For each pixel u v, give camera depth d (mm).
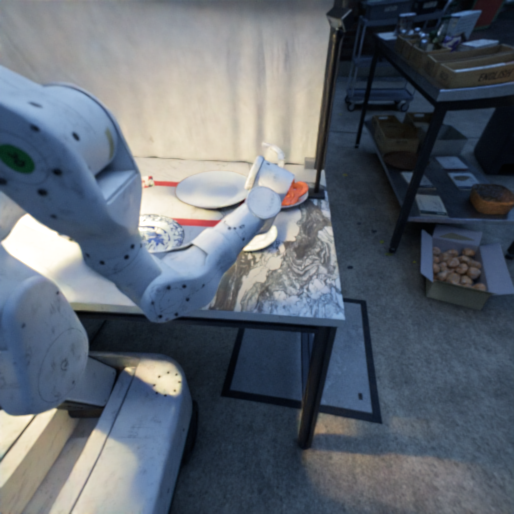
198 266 618
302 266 865
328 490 1098
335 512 1063
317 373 902
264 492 1090
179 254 649
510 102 1514
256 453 1169
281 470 1133
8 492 835
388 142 2532
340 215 2376
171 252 674
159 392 938
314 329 775
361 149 3327
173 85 1217
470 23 2001
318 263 875
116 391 944
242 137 1323
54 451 936
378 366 1435
